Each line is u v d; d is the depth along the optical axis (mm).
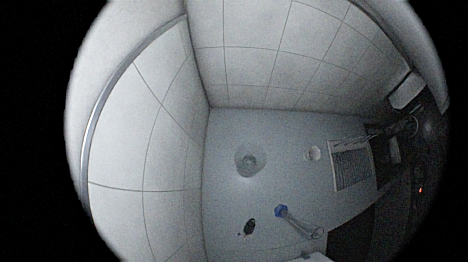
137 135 105
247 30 229
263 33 238
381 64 251
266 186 395
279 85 412
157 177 139
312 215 349
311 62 315
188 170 272
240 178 398
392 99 374
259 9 180
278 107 539
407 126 715
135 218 58
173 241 111
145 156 118
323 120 572
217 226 299
